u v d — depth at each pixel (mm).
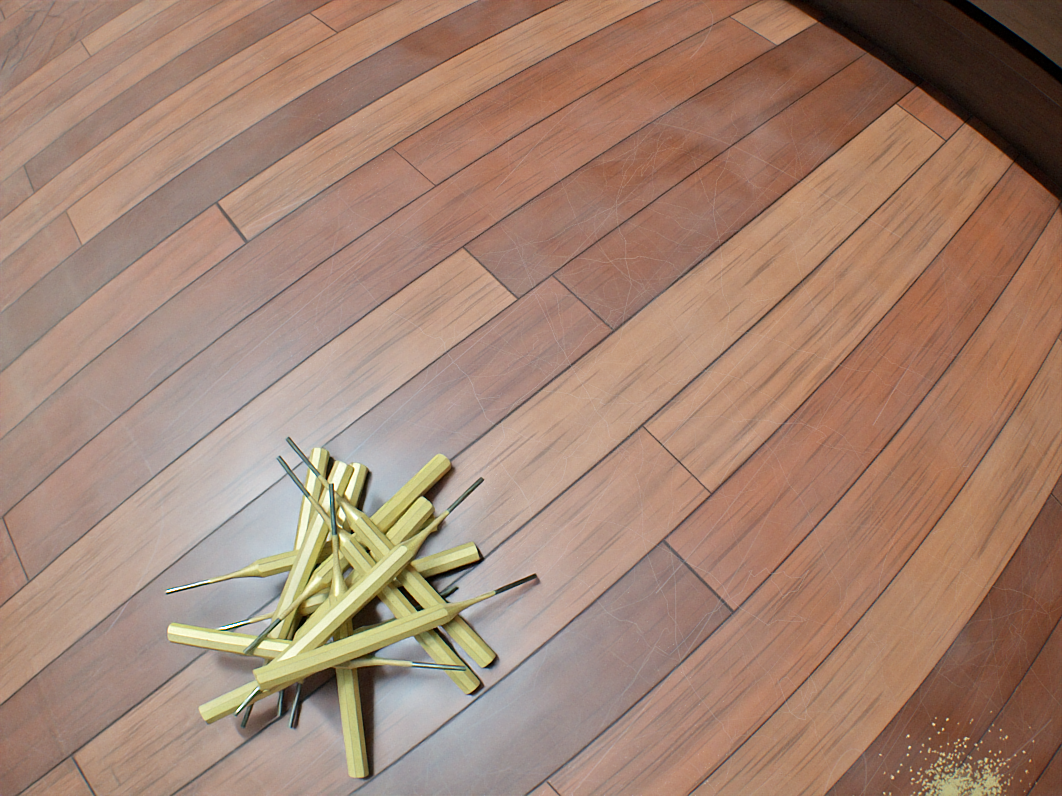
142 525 395
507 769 329
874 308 439
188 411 428
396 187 501
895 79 545
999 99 489
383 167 510
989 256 455
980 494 377
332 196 501
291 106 550
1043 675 322
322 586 343
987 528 367
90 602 373
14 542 391
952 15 442
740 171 495
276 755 334
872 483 386
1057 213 474
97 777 324
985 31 426
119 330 460
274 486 404
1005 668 328
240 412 426
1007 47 418
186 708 345
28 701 343
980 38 434
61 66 626
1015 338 424
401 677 353
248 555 386
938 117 523
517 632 362
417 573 352
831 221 472
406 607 344
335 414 423
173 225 500
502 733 338
